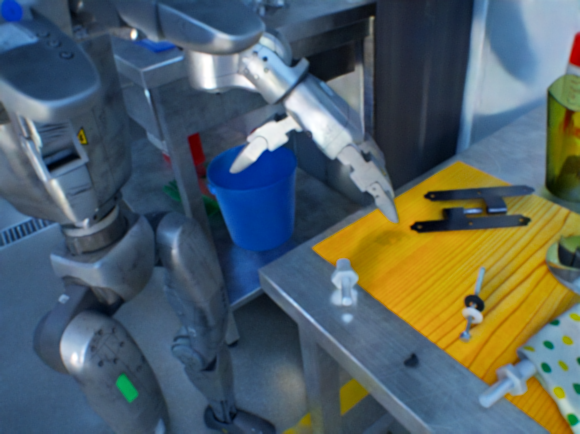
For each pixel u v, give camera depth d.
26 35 0.115
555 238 0.568
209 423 1.177
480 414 0.397
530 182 0.671
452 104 1.079
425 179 0.702
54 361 0.593
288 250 1.470
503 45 0.981
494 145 0.765
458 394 0.416
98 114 0.537
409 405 0.412
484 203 0.639
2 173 0.485
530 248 0.558
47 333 0.596
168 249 0.750
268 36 0.414
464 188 0.672
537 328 0.463
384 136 1.165
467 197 0.629
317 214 1.608
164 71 0.853
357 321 0.497
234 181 1.554
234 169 0.493
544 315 0.475
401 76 1.030
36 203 0.521
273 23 0.995
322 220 1.578
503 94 1.034
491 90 1.055
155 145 2.144
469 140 1.176
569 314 0.450
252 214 1.366
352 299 0.503
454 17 0.943
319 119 0.426
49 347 0.590
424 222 0.594
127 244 0.647
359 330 0.487
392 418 0.978
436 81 1.001
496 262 0.545
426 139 1.076
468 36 1.002
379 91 1.109
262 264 1.429
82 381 0.592
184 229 0.765
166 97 0.911
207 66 0.423
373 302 0.516
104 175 0.571
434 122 1.065
